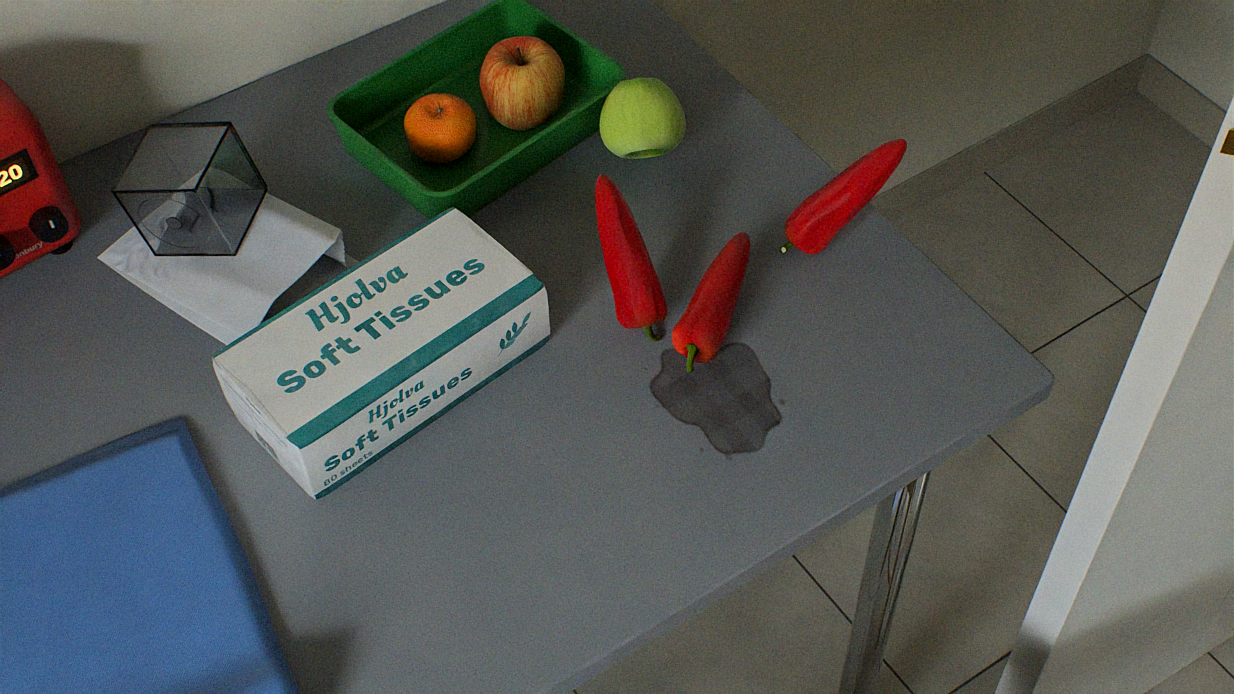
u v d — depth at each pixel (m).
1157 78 2.421
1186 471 1.293
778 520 1.133
